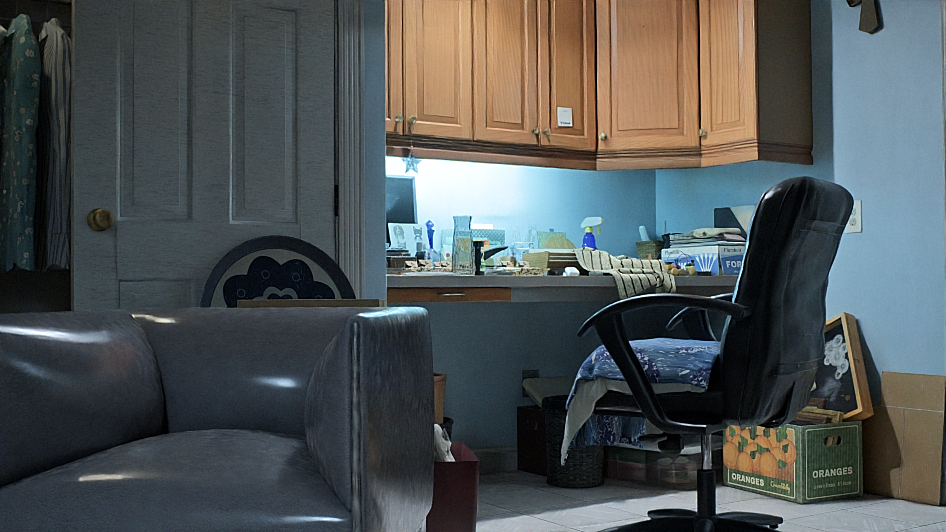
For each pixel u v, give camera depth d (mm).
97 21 2860
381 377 1703
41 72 3260
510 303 4546
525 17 4222
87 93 2843
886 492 3873
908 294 3878
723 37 4208
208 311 2281
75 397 1859
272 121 3130
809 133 4232
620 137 4383
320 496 1651
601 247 4823
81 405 1869
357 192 3256
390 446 1761
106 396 1935
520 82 4197
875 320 3995
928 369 3807
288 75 3165
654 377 2769
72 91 2841
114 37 2884
